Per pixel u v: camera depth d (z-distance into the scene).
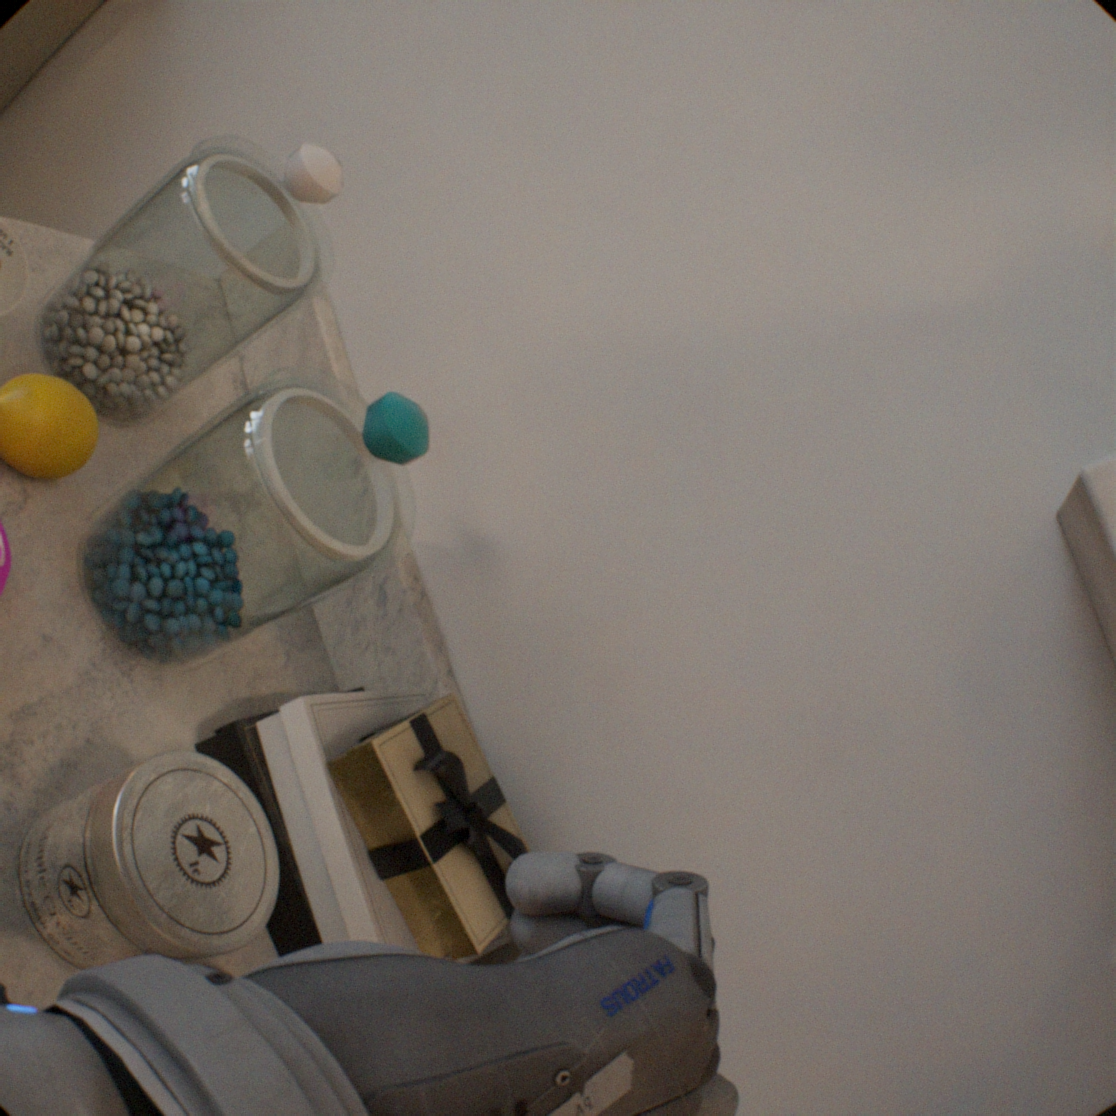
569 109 0.583
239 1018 0.113
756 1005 0.522
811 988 0.507
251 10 0.726
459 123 0.621
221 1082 0.102
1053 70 0.444
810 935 0.509
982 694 0.472
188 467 0.591
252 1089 0.104
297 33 0.697
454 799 0.494
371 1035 0.131
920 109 0.483
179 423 0.599
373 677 0.617
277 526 0.646
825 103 0.509
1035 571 0.460
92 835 0.345
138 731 0.478
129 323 0.538
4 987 0.105
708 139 0.541
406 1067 0.130
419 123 0.636
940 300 0.482
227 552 0.552
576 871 0.218
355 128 0.663
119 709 0.473
